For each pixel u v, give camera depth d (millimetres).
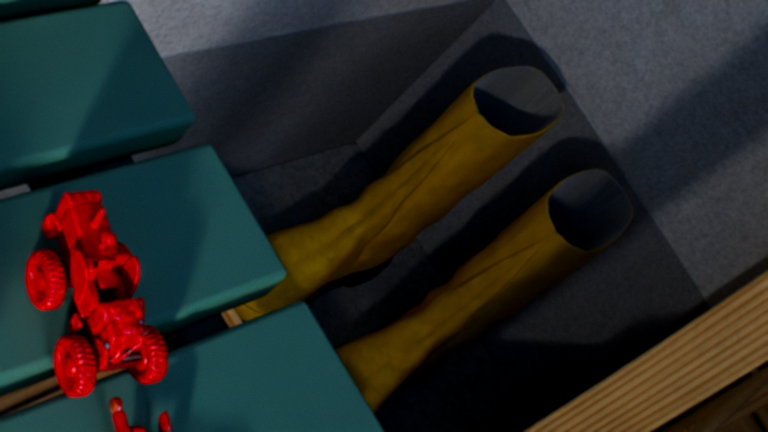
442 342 1333
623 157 1355
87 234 362
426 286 1540
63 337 355
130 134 428
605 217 1295
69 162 416
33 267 367
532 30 1394
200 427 381
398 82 1485
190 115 448
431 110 1512
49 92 415
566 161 1403
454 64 1474
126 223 406
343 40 1262
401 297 1506
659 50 1296
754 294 722
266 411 399
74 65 428
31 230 383
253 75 1210
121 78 438
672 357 770
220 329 429
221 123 1277
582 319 1437
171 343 424
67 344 352
